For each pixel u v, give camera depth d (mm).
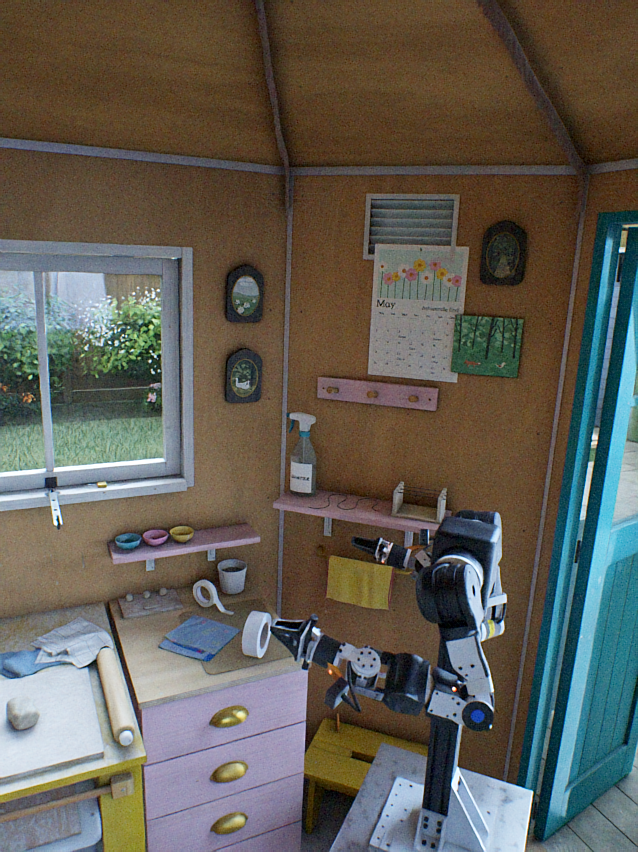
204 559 1990
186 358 1815
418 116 1436
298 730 1682
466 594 1100
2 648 1625
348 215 1783
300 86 1375
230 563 2005
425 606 1127
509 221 1624
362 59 1246
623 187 1466
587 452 1686
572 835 2004
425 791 1418
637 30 988
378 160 1689
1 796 1177
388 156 1657
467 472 1827
